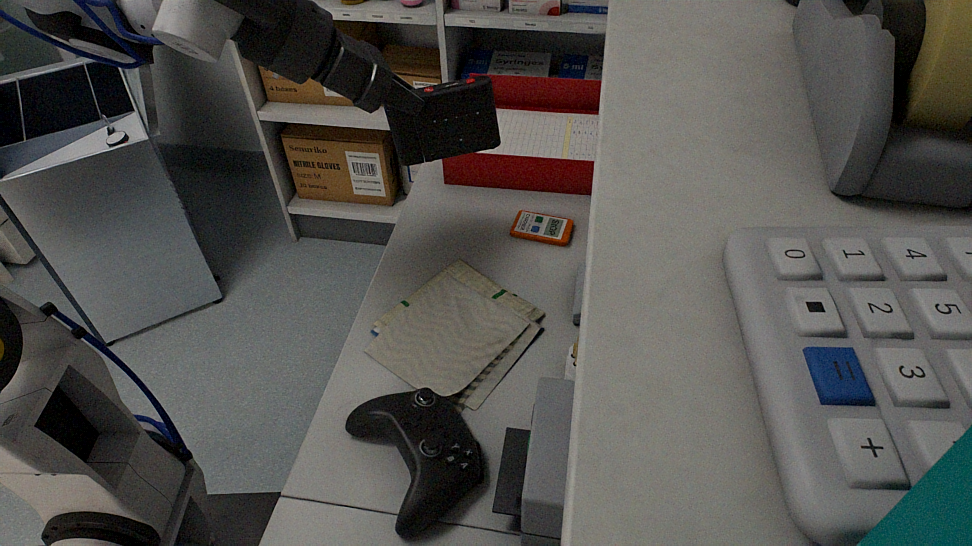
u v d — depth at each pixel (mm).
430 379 734
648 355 182
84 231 1641
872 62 218
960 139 220
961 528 94
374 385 740
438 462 623
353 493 644
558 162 956
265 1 614
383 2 1616
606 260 211
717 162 250
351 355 772
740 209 229
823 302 175
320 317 1957
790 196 234
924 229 196
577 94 1149
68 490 765
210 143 2440
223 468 1597
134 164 1607
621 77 302
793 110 277
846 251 189
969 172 214
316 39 672
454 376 733
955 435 144
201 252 1862
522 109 1175
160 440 905
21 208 1526
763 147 257
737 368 178
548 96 1161
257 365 1829
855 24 231
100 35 775
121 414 819
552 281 857
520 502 555
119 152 1570
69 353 748
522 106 1183
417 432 642
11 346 685
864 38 222
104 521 803
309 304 1998
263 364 1831
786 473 149
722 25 342
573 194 994
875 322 169
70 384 771
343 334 1906
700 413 168
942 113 217
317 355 1851
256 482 1568
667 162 251
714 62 311
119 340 1907
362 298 2012
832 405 154
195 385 1782
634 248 215
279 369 1817
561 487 535
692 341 186
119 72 2005
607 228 223
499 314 796
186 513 1023
